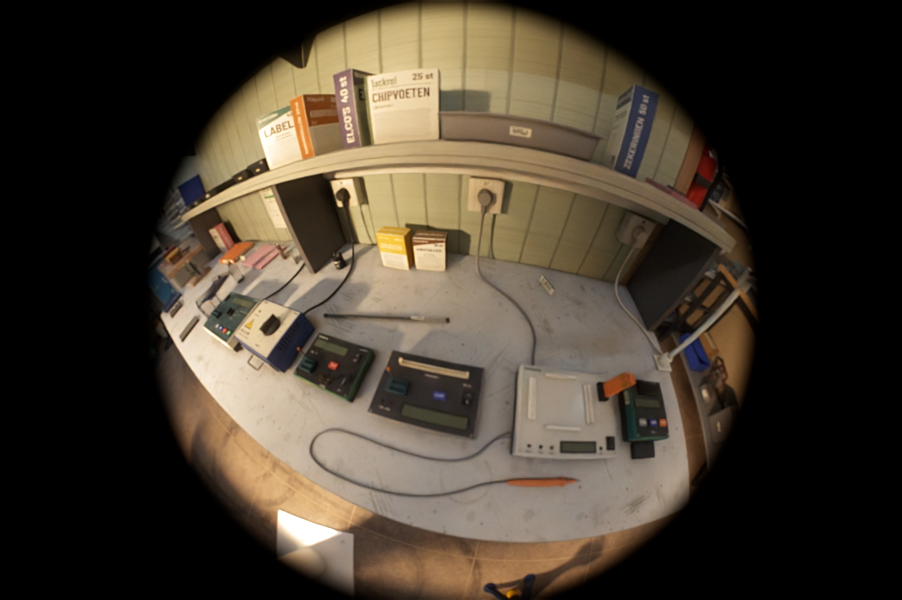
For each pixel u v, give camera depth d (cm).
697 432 65.8
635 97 12.5
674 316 122.5
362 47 21.0
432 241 48.3
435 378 30.8
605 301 48.2
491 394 32.4
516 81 25.2
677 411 25.3
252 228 70.9
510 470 23.9
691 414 76.2
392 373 31.2
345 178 47.5
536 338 40.3
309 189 43.9
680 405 83.4
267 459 67.7
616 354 36.8
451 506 20.5
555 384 29.5
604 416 25.0
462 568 44.2
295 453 23.1
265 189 53.5
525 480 22.1
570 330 41.6
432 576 40.9
